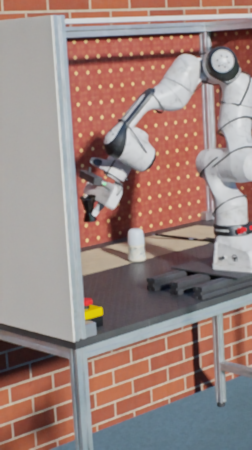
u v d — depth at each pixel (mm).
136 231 3675
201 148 4475
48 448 4276
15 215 2824
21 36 2676
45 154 2682
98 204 3322
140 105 3218
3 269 2909
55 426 4291
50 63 2606
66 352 2793
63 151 2640
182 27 4282
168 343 4713
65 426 4329
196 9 4641
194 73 3251
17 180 2791
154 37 4215
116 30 4024
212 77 3251
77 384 2767
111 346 2835
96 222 4079
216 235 3325
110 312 3011
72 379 2780
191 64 3247
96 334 2786
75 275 2718
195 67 3252
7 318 2935
